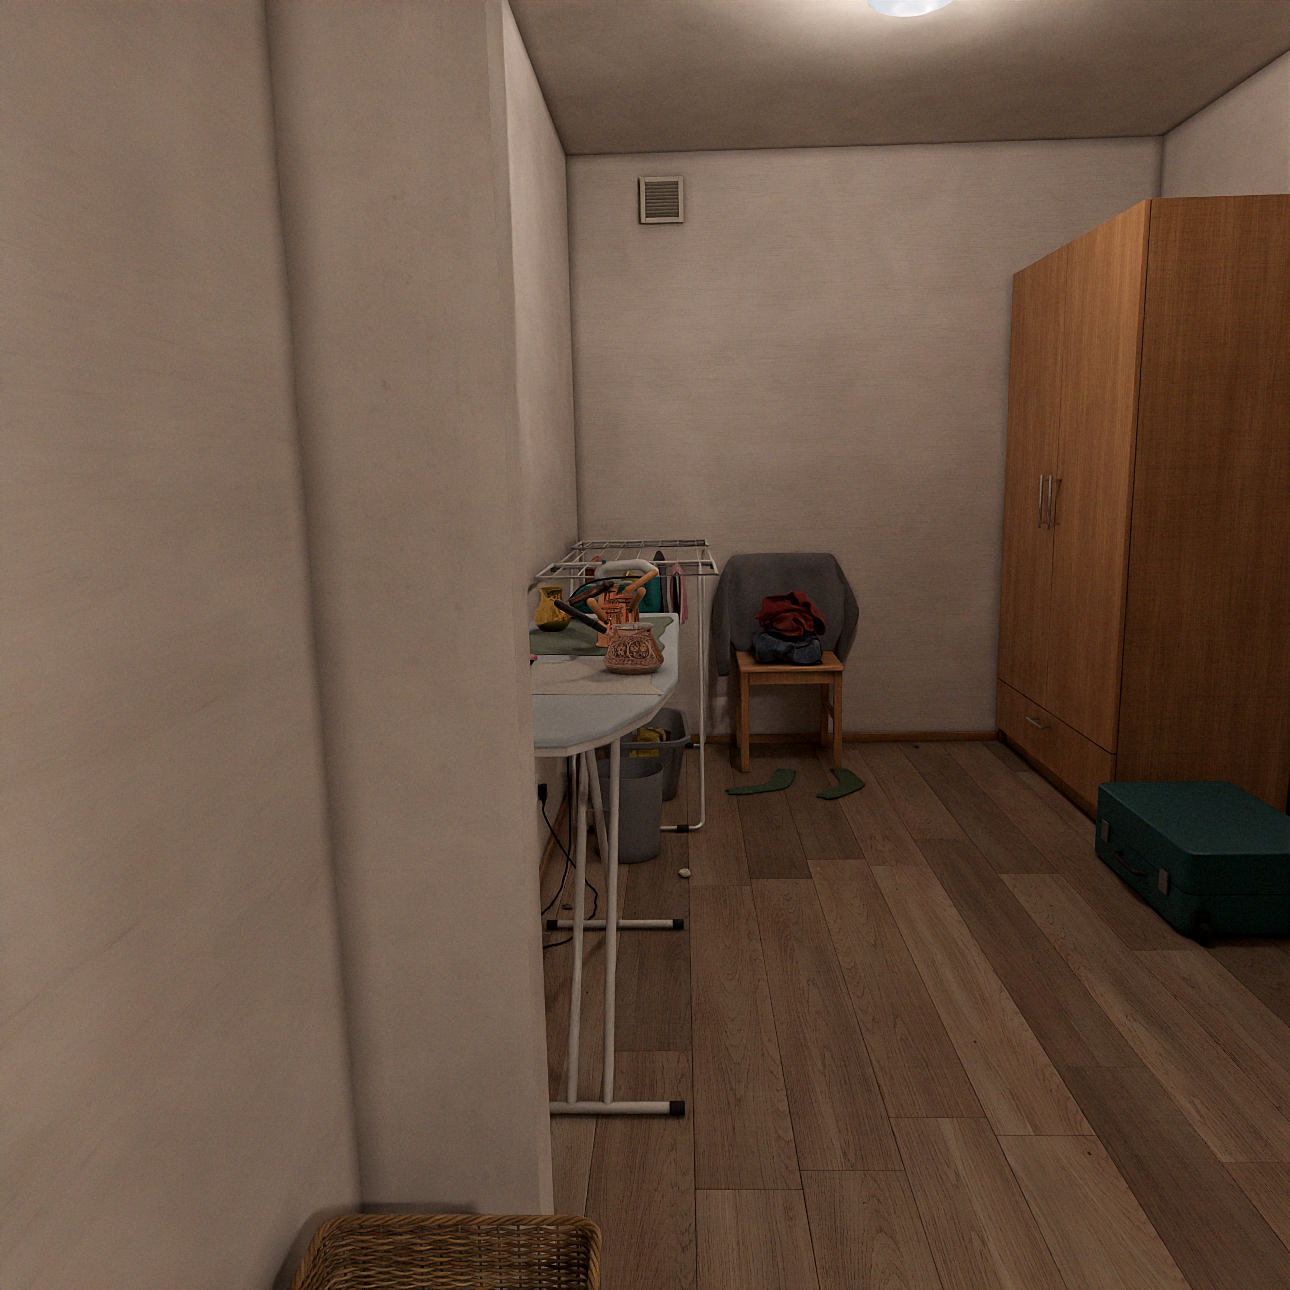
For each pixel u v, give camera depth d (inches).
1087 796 136.40
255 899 41.84
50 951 28.34
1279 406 120.45
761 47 122.81
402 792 50.50
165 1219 34.30
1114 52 126.68
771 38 120.26
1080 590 137.70
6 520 26.77
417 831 50.84
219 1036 38.45
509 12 110.17
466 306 46.26
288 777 45.52
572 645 86.12
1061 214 163.00
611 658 73.52
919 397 168.76
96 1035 30.47
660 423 170.88
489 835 50.75
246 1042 40.78
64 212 29.51
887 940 104.92
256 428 42.66
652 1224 66.39
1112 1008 91.12
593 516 174.02
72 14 30.06
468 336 46.49
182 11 36.80
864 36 120.27
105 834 31.11
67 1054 29.04
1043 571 151.69
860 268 165.45
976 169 162.22
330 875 50.69
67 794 29.23
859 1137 74.50
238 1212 39.83
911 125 152.70
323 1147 49.14
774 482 172.00
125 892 32.17
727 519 173.36
